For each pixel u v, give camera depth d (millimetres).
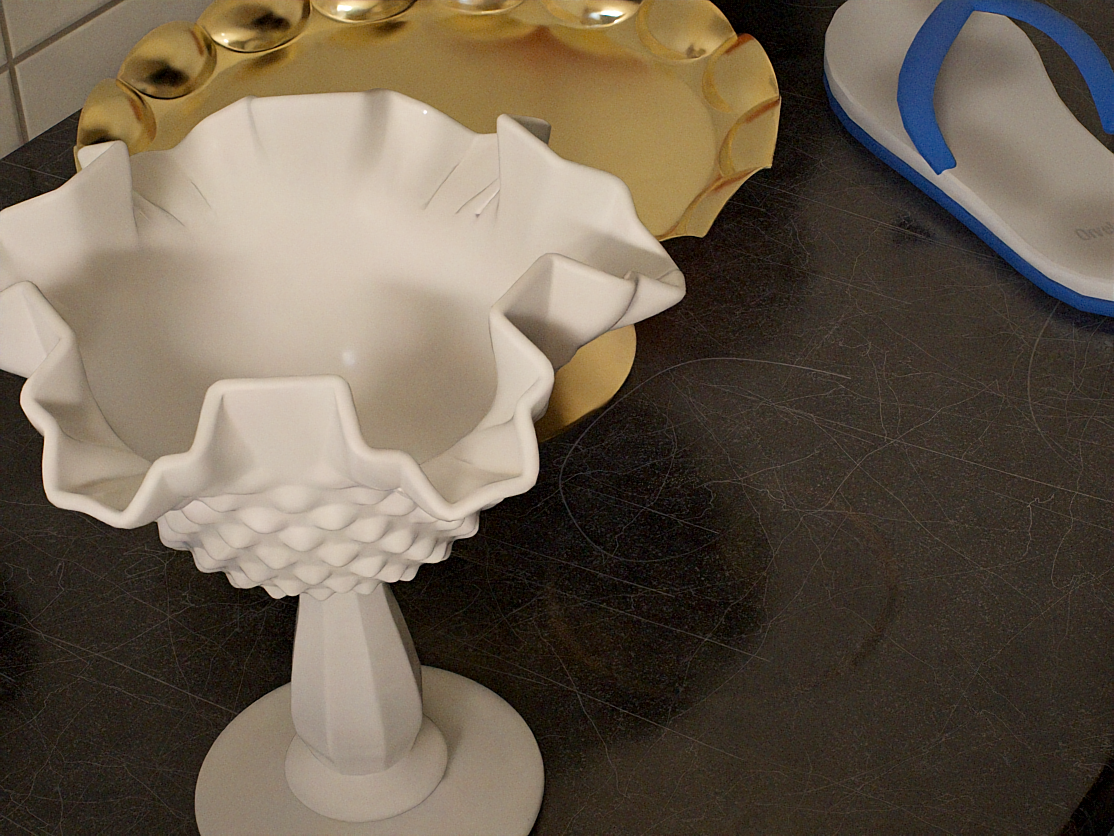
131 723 762
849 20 1075
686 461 857
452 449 587
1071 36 1015
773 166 1016
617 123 874
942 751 736
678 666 772
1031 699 752
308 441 563
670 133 867
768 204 992
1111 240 933
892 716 749
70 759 750
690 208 804
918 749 737
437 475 575
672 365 904
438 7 950
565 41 927
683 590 802
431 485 551
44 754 752
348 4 943
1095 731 740
